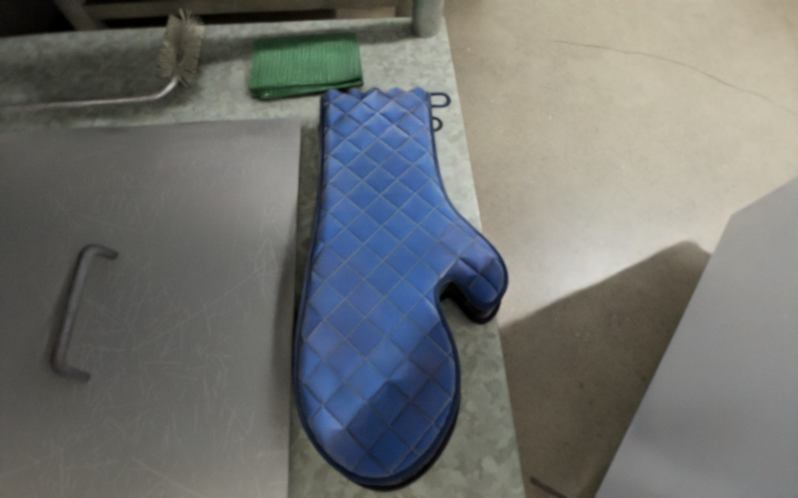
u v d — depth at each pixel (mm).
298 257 392
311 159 439
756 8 933
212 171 419
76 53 504
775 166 742
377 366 294
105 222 394
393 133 381
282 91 467
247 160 425
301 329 314
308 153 442
